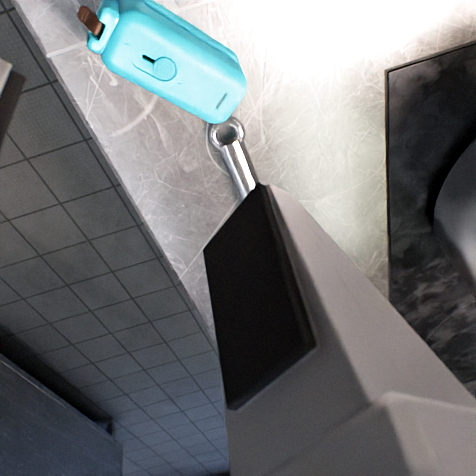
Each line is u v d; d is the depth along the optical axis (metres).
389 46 0.360
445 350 0.760
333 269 0.065
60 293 1.901
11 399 1.862
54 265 1.779
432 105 0.405
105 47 0.283
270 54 0.348
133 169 0.402
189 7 0.315
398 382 0.052
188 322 2.203
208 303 0.561
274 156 0.418
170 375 2.537
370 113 0.401
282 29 0.336
